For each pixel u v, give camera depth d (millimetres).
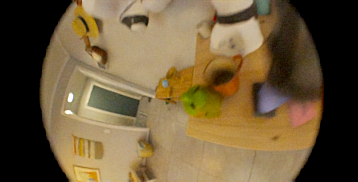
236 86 162
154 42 581
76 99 1328
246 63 195
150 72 1118
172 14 350
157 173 1184
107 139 1118
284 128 85
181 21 392
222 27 181
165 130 1450
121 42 566
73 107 1185
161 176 1089
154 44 603
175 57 747
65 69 561
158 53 714
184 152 1001
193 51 636
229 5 104
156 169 1245
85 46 519
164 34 500
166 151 1243
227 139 175
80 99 1485
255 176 345
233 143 160
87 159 658
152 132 1758
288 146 62
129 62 898
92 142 859
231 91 171
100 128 1063
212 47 307
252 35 147
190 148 965
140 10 196
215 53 294
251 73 179
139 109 2961
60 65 427
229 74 220
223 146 704
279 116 102
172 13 344
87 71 946
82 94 1554
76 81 1161
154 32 485
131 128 1552
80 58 736
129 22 207
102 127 1098
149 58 800
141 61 865
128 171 1220
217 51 279
